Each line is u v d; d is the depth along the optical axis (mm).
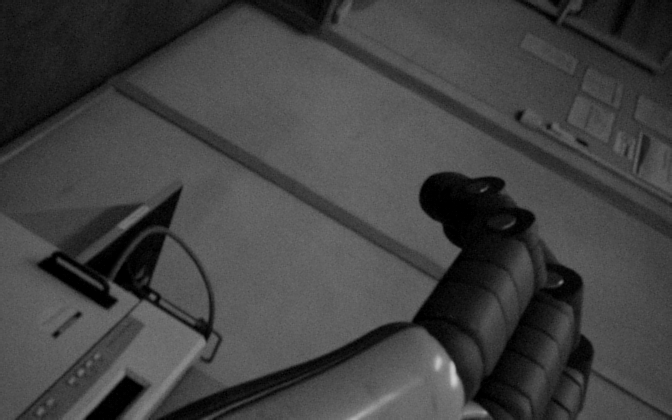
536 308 223
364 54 3357
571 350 238
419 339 167
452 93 3401
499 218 215
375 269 2422
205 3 3035
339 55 3299
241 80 2913
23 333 1204
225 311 2099
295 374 162
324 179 2657
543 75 3851
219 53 2993
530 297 207
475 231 213
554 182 3161
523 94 3628
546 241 2846
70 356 1205
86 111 2487
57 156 2299
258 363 2014
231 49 3042
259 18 3290
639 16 4974
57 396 1138
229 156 2567
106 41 2477
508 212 218
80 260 1378
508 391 193
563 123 3558
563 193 3124
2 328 1196
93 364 1206
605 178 3328
